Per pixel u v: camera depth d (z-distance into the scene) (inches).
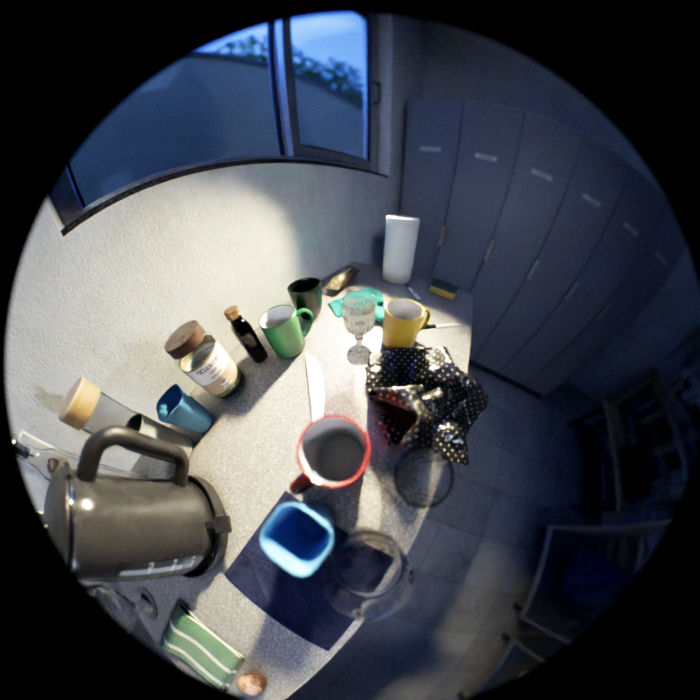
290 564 3.83
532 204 16.72
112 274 4.07
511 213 20.64
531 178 13.31
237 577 4.56
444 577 20.23
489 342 45.64
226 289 12.57
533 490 28.64
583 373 39.26
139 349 7.33
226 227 9.71
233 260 11.84
